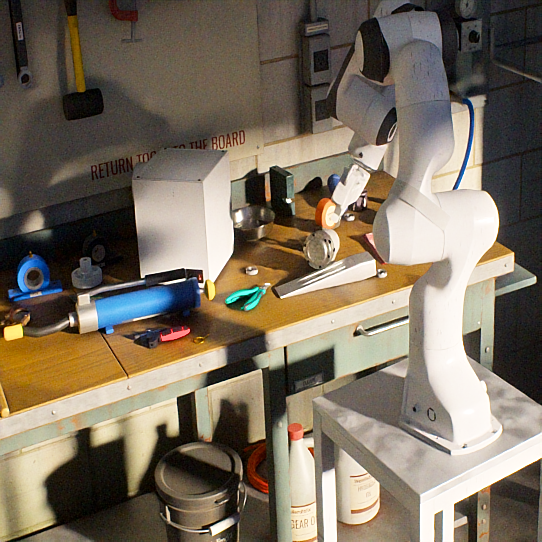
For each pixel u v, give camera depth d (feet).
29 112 9.231
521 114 11.750
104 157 9.648
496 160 11.762
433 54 6.785
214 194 8.870
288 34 10.207
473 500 10.057
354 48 7.859
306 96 10.356
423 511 6.539
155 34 9.558
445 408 6.873
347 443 7.178
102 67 9.418
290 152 10.560
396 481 6.705
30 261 8.892
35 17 9.039
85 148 9.545
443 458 6.802
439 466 6.732
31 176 9.389
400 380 7.637
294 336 8.349
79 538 10.194
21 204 9.415
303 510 9.602
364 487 9.977
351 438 7.105
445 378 6.933
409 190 6.701
